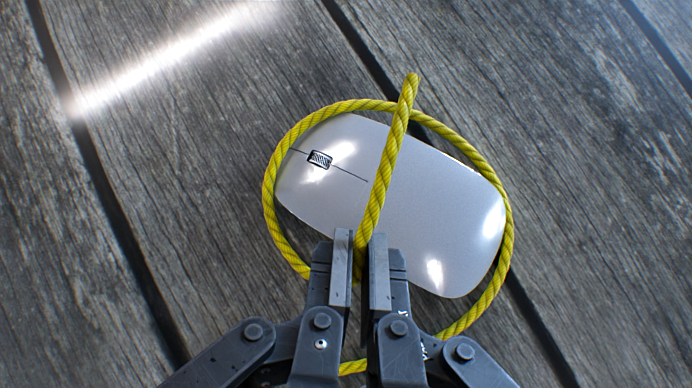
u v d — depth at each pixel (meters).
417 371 0.100
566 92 0.204
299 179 0.182
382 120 0.203
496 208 0.183
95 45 0.215
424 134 0.201
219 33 0.214
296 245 0.192
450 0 0.215
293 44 0.212
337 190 0.176
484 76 0.206
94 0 0.221
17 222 0.196
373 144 0.180
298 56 0.210
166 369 0.182
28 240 0.195
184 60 0.211
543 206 0.193
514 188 0.195
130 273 0.191
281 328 0.113
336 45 0.211
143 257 0.192
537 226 0.191
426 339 0.114
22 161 0.203
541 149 0.199
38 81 0.212
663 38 0.210
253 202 0.196
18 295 0.189
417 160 0.178
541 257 0.189
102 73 0.211
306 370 0.098
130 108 0.207
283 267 0.190
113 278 0.190
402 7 0.215
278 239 0.182
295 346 0.109
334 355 0.102
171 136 0.203
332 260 0.131
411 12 0.214
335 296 0.119
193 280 0.190
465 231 0.175
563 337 0.181
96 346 0.184
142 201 0.197
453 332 0.178
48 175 0.201
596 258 0.188
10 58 0.215
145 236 0.194
